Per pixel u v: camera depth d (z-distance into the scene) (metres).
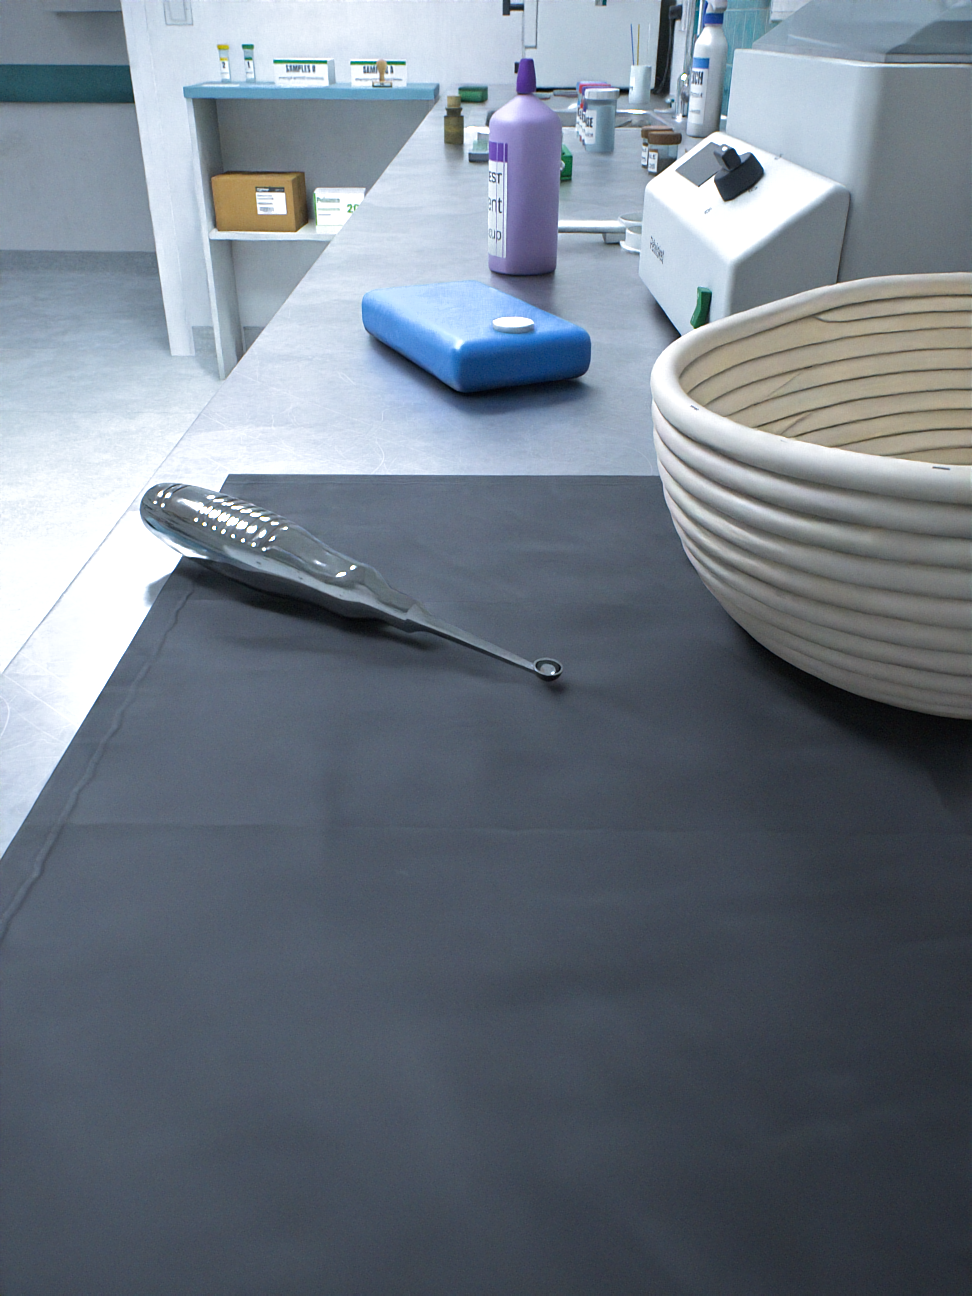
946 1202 0.193
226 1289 0.179
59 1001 0.231
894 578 0.276
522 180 0.850
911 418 0.463
